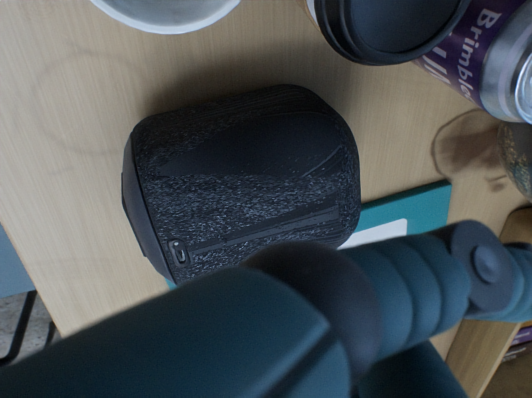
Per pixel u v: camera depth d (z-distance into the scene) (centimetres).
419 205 39.0
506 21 19.1
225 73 28.2
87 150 28.9
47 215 31.0
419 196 38.3
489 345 49.5
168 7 18.6
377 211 38.1
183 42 26.4
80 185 30.3
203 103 26.3
